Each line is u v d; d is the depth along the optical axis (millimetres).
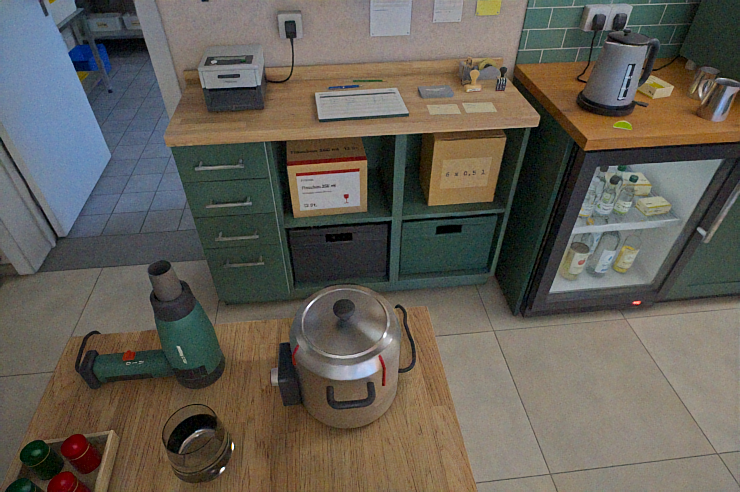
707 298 2124
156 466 674
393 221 1816
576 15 1729
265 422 725
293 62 1674
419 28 1705
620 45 1376
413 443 699
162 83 1717
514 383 1794
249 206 1668
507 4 1684
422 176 1917
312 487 652
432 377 785
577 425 1663
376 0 1621
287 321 877
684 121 1457
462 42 1756
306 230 1839
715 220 1612
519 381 1798
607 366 1850
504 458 1574
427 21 1692
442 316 2044
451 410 740
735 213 1696
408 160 2062
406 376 787
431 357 816
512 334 1969
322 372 619
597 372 1829
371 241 1916
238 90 1511
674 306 2088
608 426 1660
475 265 2081
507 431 1646
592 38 1794
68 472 608
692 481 1517
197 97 1641
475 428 1654
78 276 2232
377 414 707
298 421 726
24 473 650
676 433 1641
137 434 710
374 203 1870
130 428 717
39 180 2250
